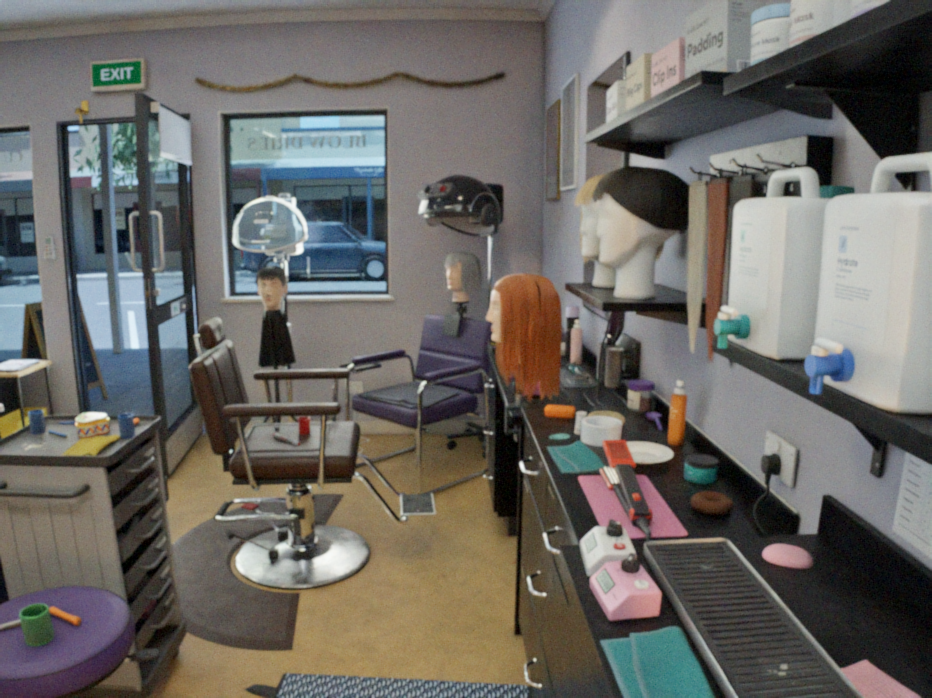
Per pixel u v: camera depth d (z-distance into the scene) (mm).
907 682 689
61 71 3946
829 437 1065
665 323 1919
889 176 638
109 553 1675
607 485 1394
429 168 4162
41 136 4025
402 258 4272
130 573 1752
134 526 1913
